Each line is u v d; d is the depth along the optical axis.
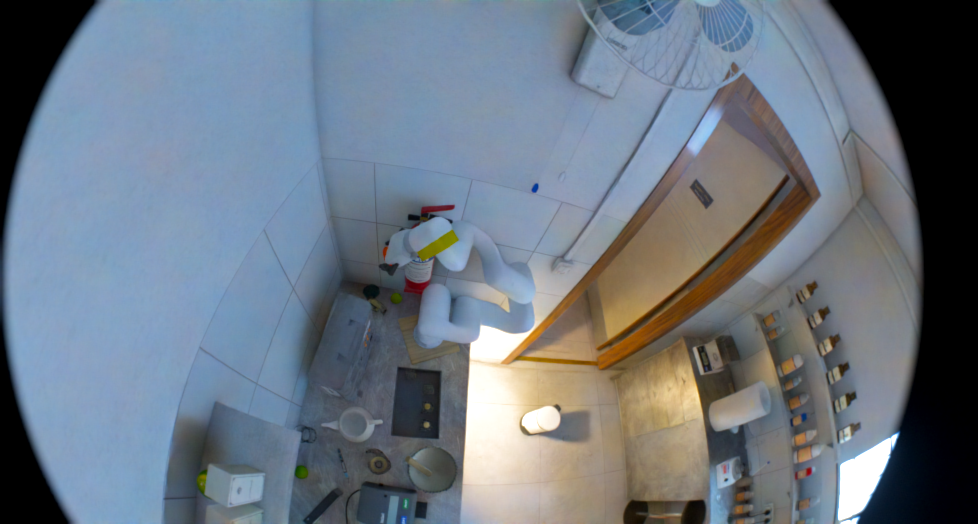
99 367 0.100
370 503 0.582
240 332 0.450
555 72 0.478
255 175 0.417
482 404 1.795
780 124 0.340
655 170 0.640
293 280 0.687
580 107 0.539
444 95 0.551
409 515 0.591
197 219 0.287
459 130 0.629
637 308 1.814
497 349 1.784
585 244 0.931
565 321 2.378
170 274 0.243
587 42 0.381
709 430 0.992
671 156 0.589
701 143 0.519
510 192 0.780
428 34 0.426
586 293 2.648
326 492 0.641
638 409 1.649
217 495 0.190
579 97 0.518
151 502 0.111
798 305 0.730
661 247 1.649
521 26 0.398
